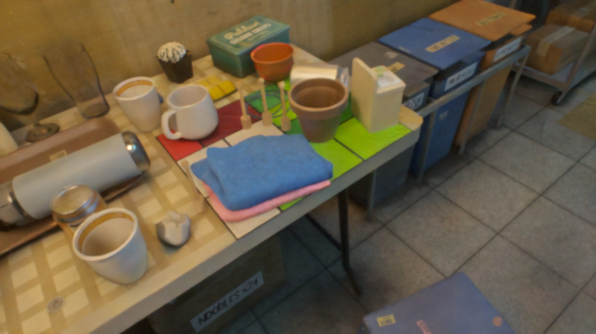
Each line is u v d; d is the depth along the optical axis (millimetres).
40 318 528
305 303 1283
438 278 1314
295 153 671
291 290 1321
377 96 702
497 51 1447
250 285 1197
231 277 1105
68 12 817
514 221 1461
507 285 1278
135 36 927
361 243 1439
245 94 902
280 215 638
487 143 1788
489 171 1659
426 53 1330
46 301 546
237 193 601
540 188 1570
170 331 1050
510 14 1505
